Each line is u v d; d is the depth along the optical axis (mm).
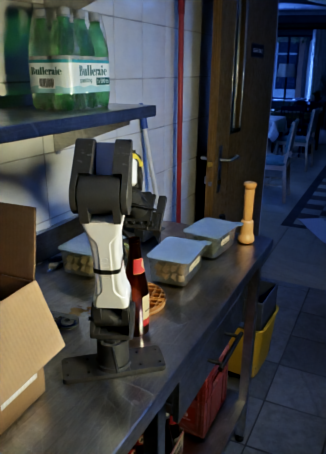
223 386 1678
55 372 849
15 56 1144
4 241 740
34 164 1270
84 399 779
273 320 2133
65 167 1396
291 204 5057
